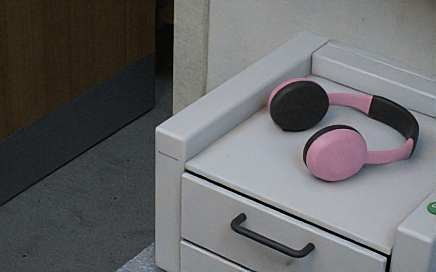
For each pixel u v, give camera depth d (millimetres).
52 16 3182
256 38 1990
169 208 1565
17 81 3154
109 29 3418
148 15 3556
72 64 3330
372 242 1377
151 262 1652
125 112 3631
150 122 3693
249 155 1528
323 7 1879
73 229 3205
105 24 3393
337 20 1873
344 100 1603
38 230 3195
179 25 2062
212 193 1488
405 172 1504
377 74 1651
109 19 3401
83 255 3108
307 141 1457
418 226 1346
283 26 1944
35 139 3304
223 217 1495
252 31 1989
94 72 3430
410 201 1449
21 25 3088
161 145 1521
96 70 3434
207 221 1516
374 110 1600
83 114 3453
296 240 1435
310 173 1496
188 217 1534
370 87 1662
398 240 1352
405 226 1345
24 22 3094
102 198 3334
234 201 1471
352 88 1686
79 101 3415
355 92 1676
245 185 1469
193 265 1570
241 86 1610
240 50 2023
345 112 1628
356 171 1475
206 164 1507
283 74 1652
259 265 1494
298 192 1459
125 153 3537
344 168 1462
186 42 2069
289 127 1568
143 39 3578
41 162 3363
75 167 3464
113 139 3602
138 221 3247
